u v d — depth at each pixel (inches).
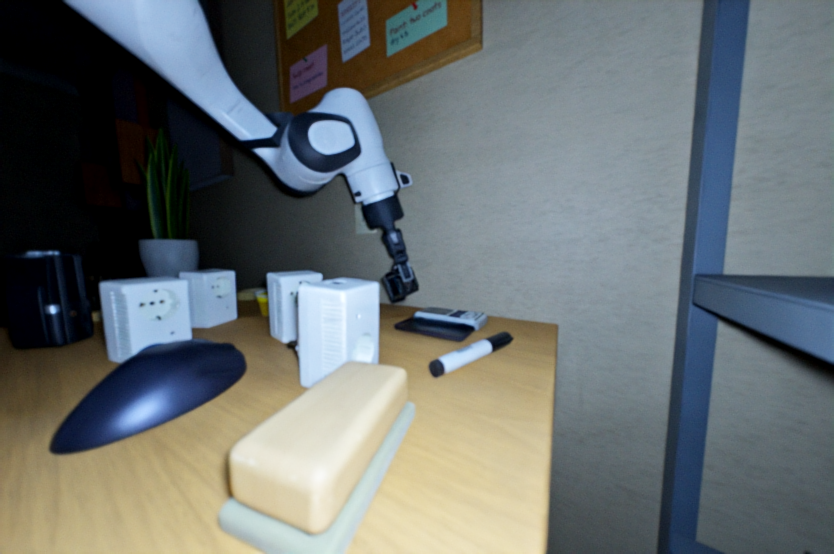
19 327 13.00
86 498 5.18
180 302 12.81
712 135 12.25
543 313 17.58
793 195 11.65
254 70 32.79
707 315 12.90
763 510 13.03
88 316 14.89
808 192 11.43
